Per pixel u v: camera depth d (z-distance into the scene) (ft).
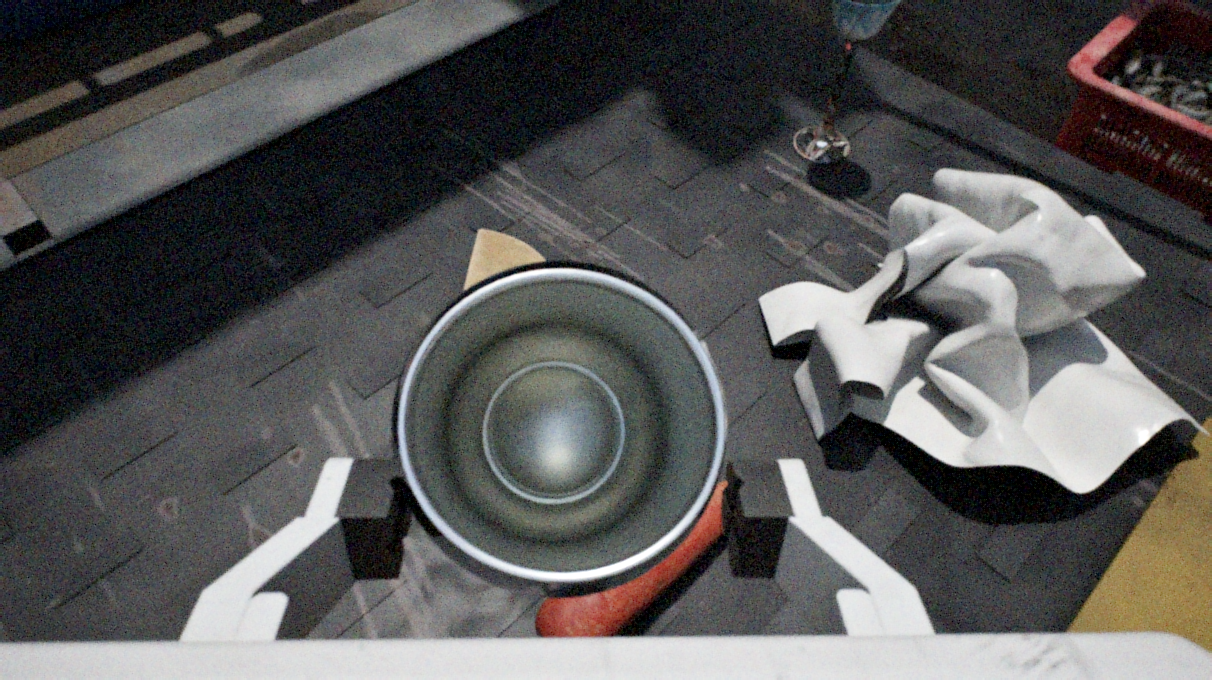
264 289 1.860
